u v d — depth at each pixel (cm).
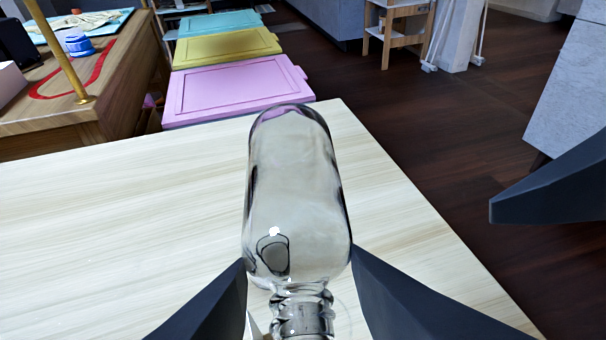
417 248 32.1
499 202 9.5
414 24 270.2
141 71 99.4
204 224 36.8
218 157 47.5
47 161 49.9
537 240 115.8
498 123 179.7
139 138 53.6
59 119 55.1
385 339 7.8
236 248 33.7
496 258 111.0
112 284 31.3
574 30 107.5
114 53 80.7
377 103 209.1
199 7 235.7
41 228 38.2
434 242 32.6
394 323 7.1
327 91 229.1
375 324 8.4
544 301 97.9
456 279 29.1
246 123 55.1
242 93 80.8
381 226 34.7
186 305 7.6
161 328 6.7
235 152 48.2
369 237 33.7
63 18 110.1
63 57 52.7
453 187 140.9
